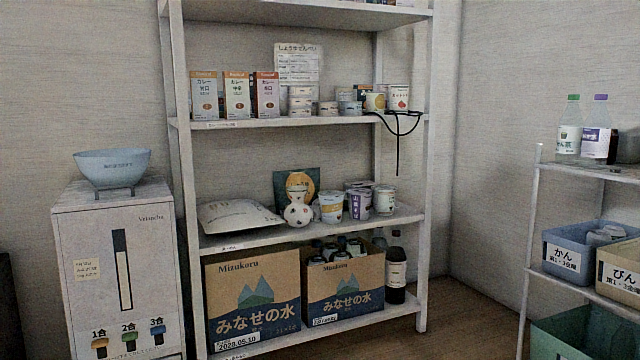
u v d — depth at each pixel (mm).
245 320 1492
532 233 1406
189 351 1698
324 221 1599
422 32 2048
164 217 1259
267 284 1505
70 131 1501
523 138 1857
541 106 1761
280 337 1564
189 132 1263
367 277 1691
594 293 1246
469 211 2201
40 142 1469
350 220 1636
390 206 1683
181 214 1680
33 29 1404
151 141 1620
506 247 2000
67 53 1456
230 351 1481
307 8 1399
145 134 1607
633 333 1453
